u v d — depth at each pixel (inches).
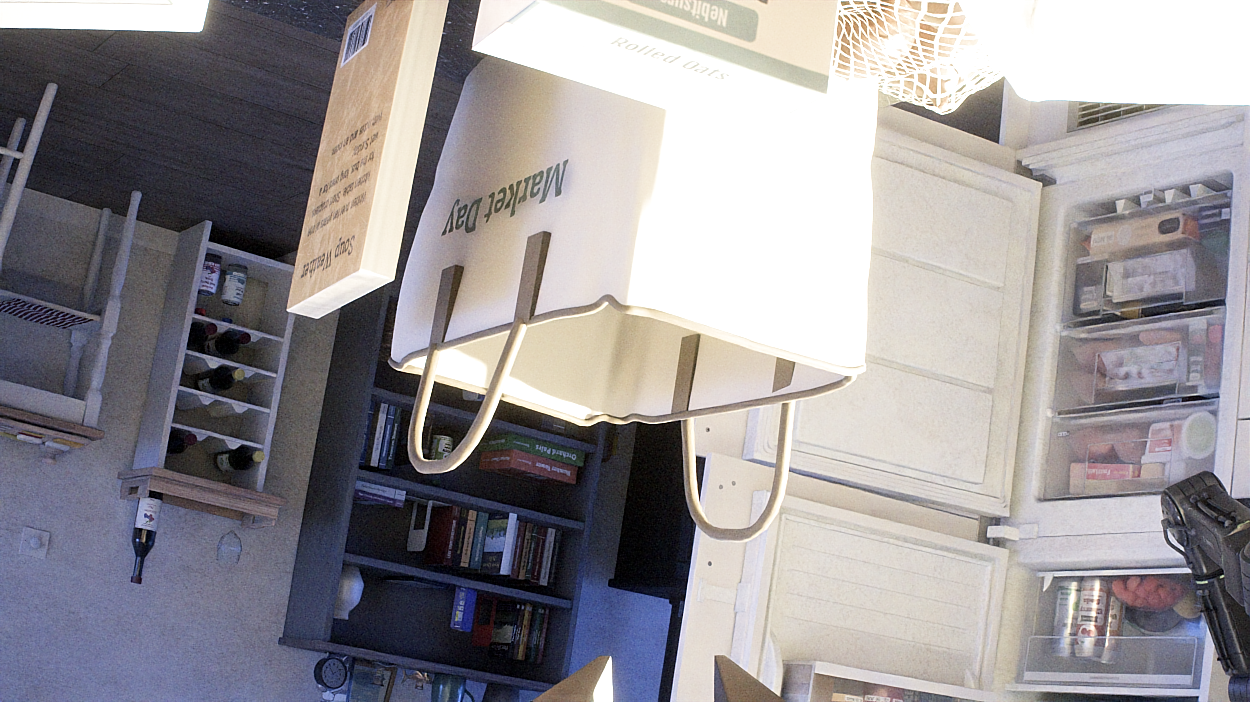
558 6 28.60
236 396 225.39
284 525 228.55
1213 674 109.32
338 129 49.59
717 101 31.54
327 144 50.29
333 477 224.23
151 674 216.64
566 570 239.31
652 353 55.37
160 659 217.50
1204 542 93.80
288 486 229.36
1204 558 97.48
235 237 221.95
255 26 151.64
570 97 47.05
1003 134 137.87
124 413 217.98
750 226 44.06
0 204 210.86
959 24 39.54
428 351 49.42
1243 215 115.73
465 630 229.58
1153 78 34.65
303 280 49.13
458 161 52.58
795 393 47.94
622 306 41.93
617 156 43.53
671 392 53.88
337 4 51.18
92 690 212.15
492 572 231.94
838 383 46.47
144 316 220.53
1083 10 35.25
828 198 45.26
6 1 34.35
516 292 46.14
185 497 208.26
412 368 53.13
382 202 45.01
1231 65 33.95
